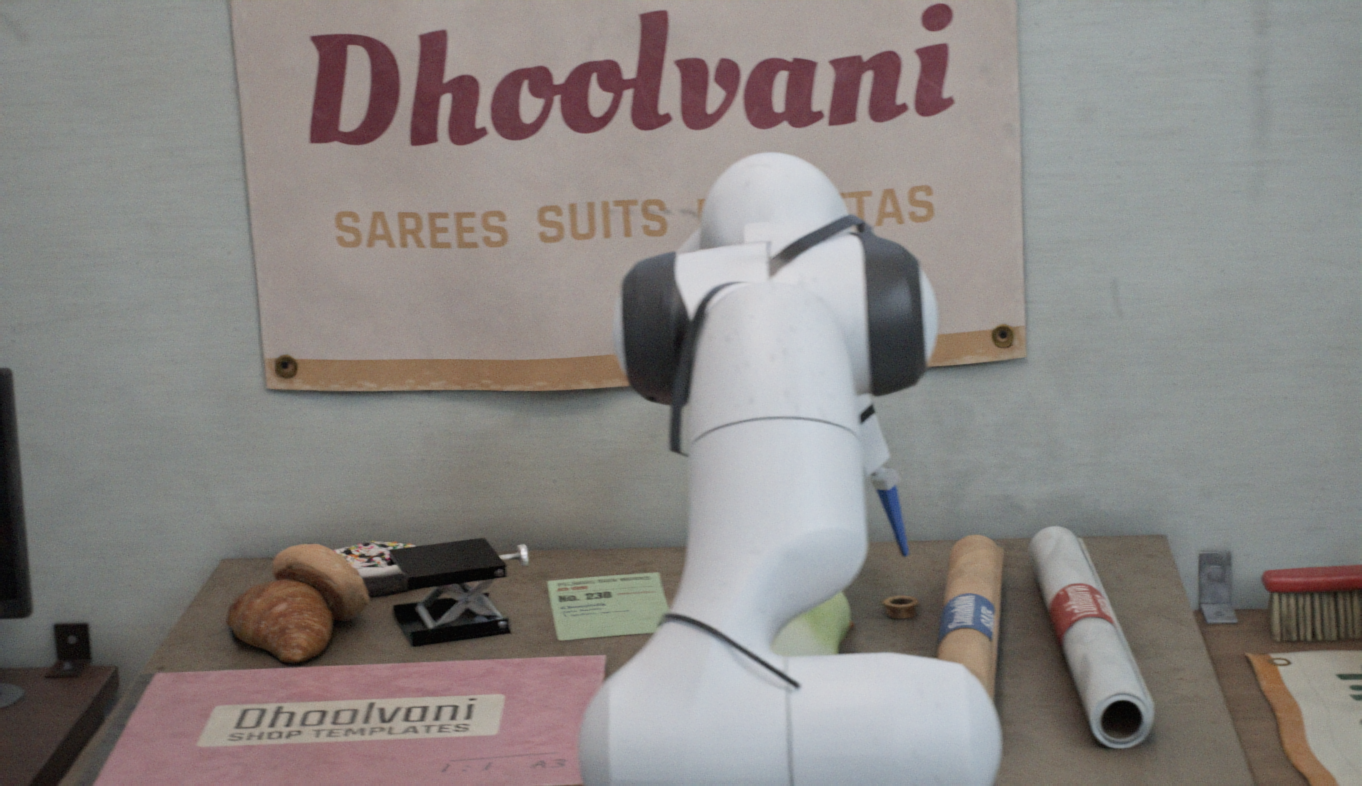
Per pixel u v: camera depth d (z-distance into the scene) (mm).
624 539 2780
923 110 2647
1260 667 2576
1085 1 2623
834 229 1916
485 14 2647
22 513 2643
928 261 2681
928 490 2749
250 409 2769
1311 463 2720
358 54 2665
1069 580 2450
